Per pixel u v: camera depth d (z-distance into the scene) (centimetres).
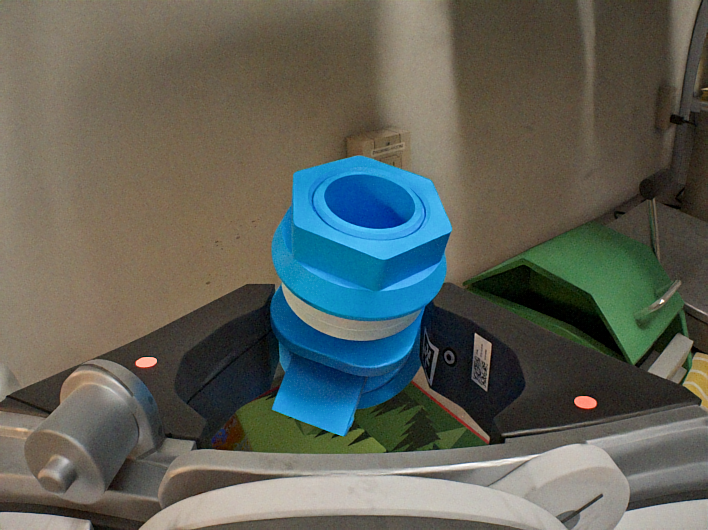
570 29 67.3
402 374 14.4
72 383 5.3
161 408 6.7
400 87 54.0
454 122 61.1
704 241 68.4
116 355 8.4
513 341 9.3
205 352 9.6
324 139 51.4
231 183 47.4
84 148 37.0
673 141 114.0
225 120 44.2
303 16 43.6
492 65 60.8
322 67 47.5
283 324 11.6
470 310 11.3
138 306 46.6
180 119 41.5
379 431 51.8
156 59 37.5
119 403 5.3
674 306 41.5
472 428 51.0
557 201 84.0
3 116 31.2
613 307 38.7
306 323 11.7
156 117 40.0
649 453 5.4
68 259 40.0
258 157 47.9
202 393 9.4
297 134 49.3
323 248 9.2
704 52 107.0
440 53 55.1
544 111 71.3
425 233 9.6
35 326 40.0
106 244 42.0
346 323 10.2
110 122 37.5
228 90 43.0
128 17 34.1
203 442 6.2
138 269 45.1
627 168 98.6
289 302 11.1
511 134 68.7
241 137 45.9
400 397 56.3
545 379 7.6
